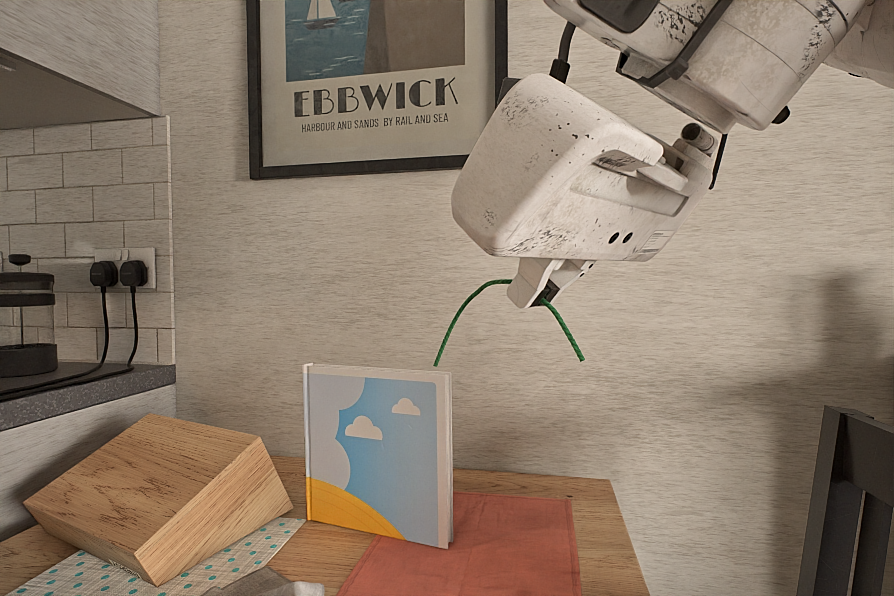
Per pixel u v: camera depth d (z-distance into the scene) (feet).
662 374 2.607
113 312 3.260
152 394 3.016
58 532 1.941
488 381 2.798
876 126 2.375
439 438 1.890
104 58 2.761
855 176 2.399
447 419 1.918
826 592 1.838
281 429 3.072
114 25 2.826
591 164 0.685
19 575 1.757
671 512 2.620
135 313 3.144
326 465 2.102
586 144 0.592
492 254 0.693
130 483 1.941
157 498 1.823
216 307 3.139
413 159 2.783
